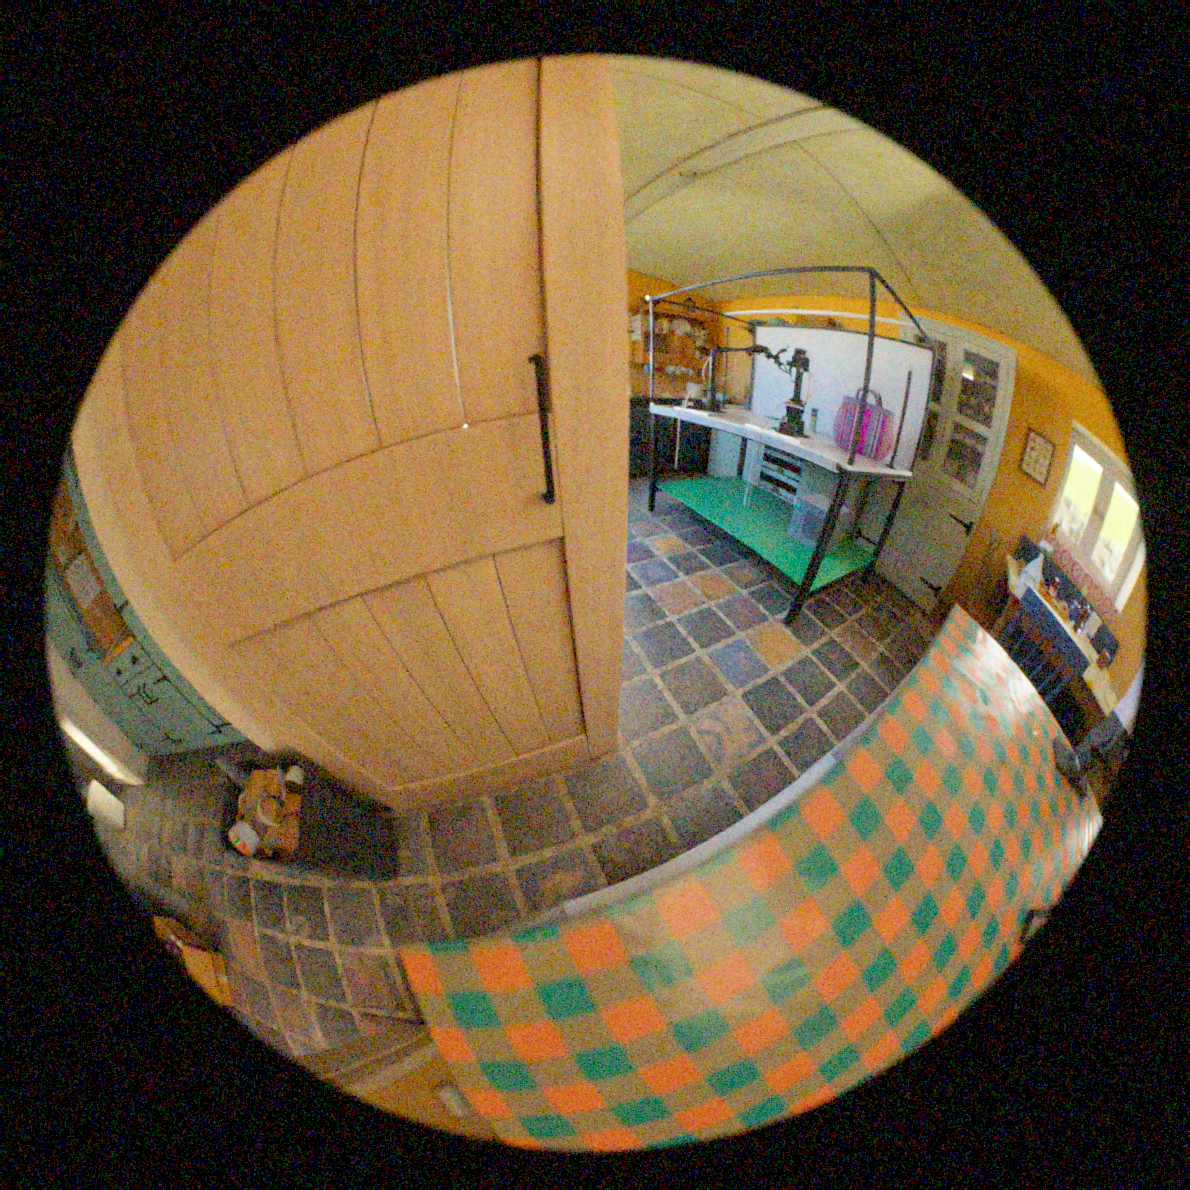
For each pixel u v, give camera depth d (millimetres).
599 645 633
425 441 294
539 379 271
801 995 57
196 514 170
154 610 168
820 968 71
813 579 1261
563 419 343
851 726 978
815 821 171
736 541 2140
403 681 502
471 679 568
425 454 303
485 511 379
